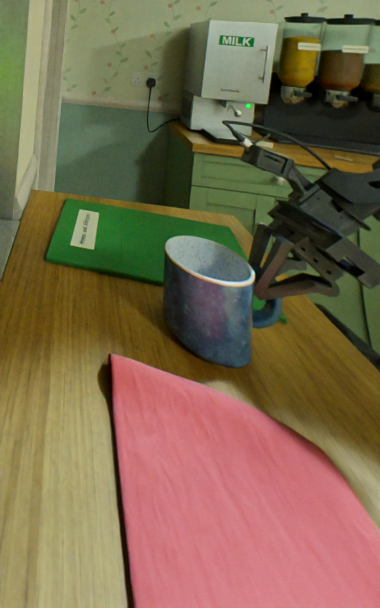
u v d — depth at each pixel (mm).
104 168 2310
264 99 1826
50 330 491
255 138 1972
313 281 472
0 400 409
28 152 951
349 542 385
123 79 2260
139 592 332
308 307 611
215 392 433
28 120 893
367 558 383
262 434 414
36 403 409
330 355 540
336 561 378
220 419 415
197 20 2195
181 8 2199
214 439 406
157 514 358
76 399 416
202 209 1794
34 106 993
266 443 410
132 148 2284
